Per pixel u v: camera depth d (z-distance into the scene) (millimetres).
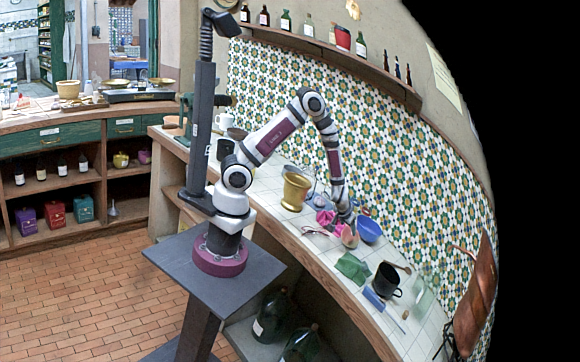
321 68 1078
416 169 754
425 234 782
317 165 1362
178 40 1887
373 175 1028
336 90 1056
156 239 2249
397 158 852
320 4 830
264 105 1579
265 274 958
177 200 1894
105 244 2293
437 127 516
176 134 1729
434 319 663
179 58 1975
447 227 626
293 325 1642
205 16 602
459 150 401
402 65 567
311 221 1109
